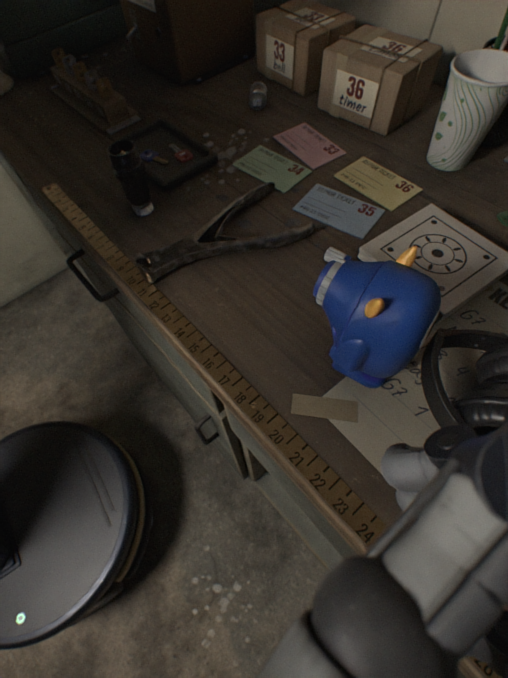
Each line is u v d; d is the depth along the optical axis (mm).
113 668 968
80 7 687
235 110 591
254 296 399
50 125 612
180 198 491
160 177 495
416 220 406
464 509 58
